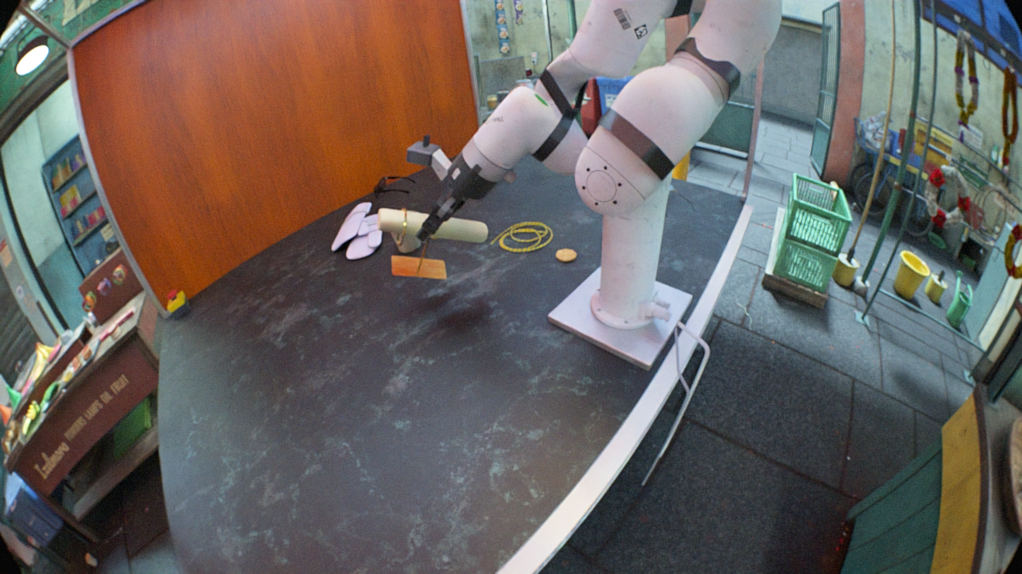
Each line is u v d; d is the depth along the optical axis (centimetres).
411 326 65.3
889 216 112.5
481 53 443.0
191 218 80.8
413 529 34.9
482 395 51.0
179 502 32.6
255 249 103.7
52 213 96.4
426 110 137.6
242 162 89.3
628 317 56.4
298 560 29.9
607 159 35.5
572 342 57.6
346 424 48.1
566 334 59.2
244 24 67.7
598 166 36.7
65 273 112.9
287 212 109.2
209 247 89.2
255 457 42.4
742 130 333.9
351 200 128.2
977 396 21.2
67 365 55.5
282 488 38.5
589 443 42.6
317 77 97.3
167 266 77.6
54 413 40.4
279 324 70.2
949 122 111.3
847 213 117.8
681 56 30.3
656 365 51.2
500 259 80.4
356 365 58.2
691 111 27.4
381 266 84.5
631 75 390.8
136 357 80.6
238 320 73.4
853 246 143.0
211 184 83.0
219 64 68.3
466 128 157.6
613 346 53.6
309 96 98.3
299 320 70.6
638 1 27.8
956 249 136.2
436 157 50.1
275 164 99.1
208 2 53.3
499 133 43.4
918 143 80.0
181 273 82.6
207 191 82.7
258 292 83.1
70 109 86.7
